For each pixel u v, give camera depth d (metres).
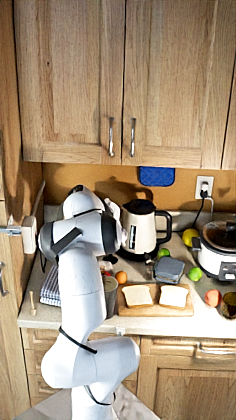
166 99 1.710
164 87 1.688
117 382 1.327
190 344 1.942
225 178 2.232
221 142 1.781
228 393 2.093
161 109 1.730
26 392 2.159
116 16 1.570
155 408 2.180
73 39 1.618
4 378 2.125
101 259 2.183
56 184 2.296
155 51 1.629
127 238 2.153
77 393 1.374
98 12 1.574
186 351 1.963
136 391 2.142
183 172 2.228
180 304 1.919
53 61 1.660
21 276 1.935
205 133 1.766
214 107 1.713
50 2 1.557
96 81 1.696
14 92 1.680
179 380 2.060
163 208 2.332
